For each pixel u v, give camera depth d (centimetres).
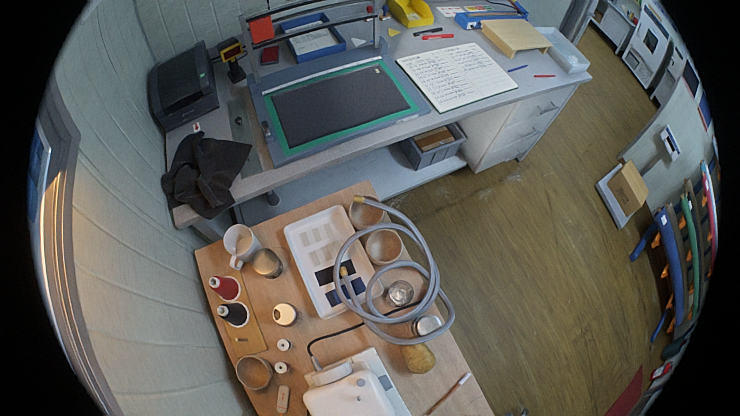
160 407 26.6
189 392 39.3
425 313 73.9
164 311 47.7
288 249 78.7
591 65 259.9
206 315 68.7
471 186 176.8
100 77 38.6
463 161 163.7
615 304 147.3
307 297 73.8
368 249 73.5
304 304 72.9
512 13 113.9
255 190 74.3
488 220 168.2
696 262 82.6
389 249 79.2
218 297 70.2
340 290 71.1
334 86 86.5
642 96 261.5
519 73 101.8
